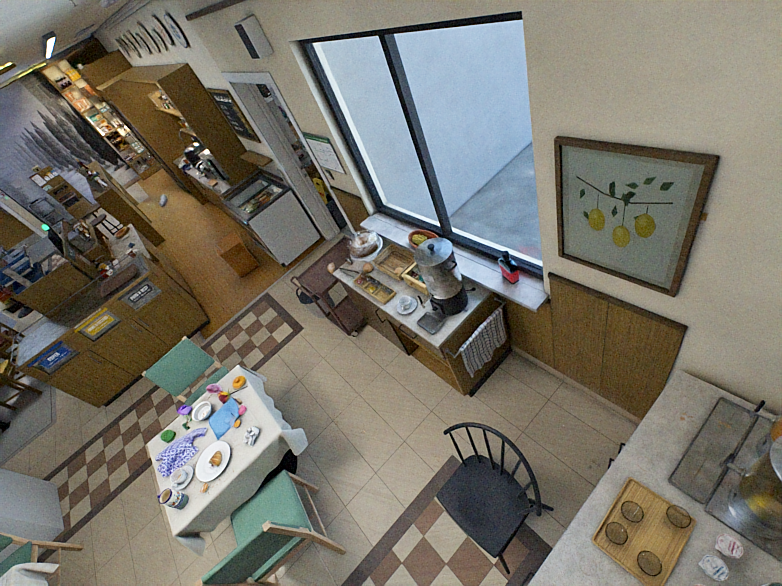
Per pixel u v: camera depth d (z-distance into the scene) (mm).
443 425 2826
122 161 9753
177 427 2718
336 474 2864
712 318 1442
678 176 1161
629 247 1482
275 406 3495
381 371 3342
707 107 998
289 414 3381
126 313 4011
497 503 1983
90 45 7444
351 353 3597
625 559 1340
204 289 5292
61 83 8300
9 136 8319
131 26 4839
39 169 8775
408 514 2511
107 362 4086
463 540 2310
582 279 1835
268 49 2501
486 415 2764
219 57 3330
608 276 1692
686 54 954
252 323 4419
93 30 6384
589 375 2405
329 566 2471
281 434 2390
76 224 4930
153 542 3020
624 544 1367
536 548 2164
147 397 4202
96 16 3705
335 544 2409
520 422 2648
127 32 5097
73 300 4139
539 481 2375
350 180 3085
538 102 1350
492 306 2520
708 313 1440
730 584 1221
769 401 1516
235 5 2476
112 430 4047
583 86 1196
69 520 3455
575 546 1415
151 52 5013
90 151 9277
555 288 2028
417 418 2934
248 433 2434
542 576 1392
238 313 4639
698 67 954
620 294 1715
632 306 1694
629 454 1545
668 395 1636
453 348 2416
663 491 1431
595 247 1612
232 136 4711
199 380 4089
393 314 2575
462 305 2357
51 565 2551
